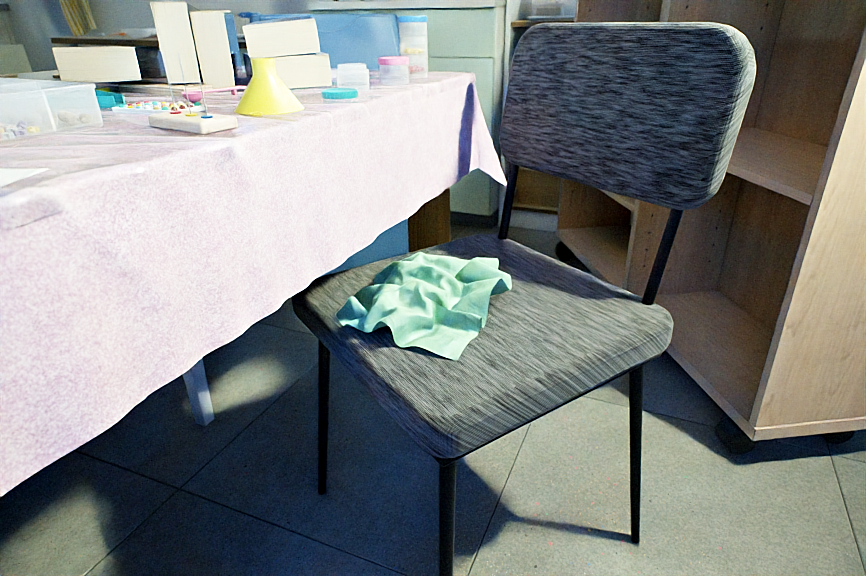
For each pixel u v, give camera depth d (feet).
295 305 2.956
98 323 1.421
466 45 6.966
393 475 3.794
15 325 1.248
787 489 3.655
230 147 1.751
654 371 4.838
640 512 3.494
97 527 3.469
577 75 2.926
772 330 4.744
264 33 2.771
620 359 2.441
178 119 1.871
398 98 2.711
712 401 4.463
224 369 4.964
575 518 3.456
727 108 2.328
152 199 1.526
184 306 1.678
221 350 5.247
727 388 4.033
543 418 4.299
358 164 2.450
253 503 3.602
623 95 2.713
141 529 3.445
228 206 1.783
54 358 1.324
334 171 2.297
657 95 2.569
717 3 4.297
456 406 2.058
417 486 3.703
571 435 4.124
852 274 3.235
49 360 1.316
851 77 2.777
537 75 3.151
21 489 3.763
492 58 6.944
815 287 3.238
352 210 2.451
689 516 3.465
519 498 3.601
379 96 2.623
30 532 3.452
